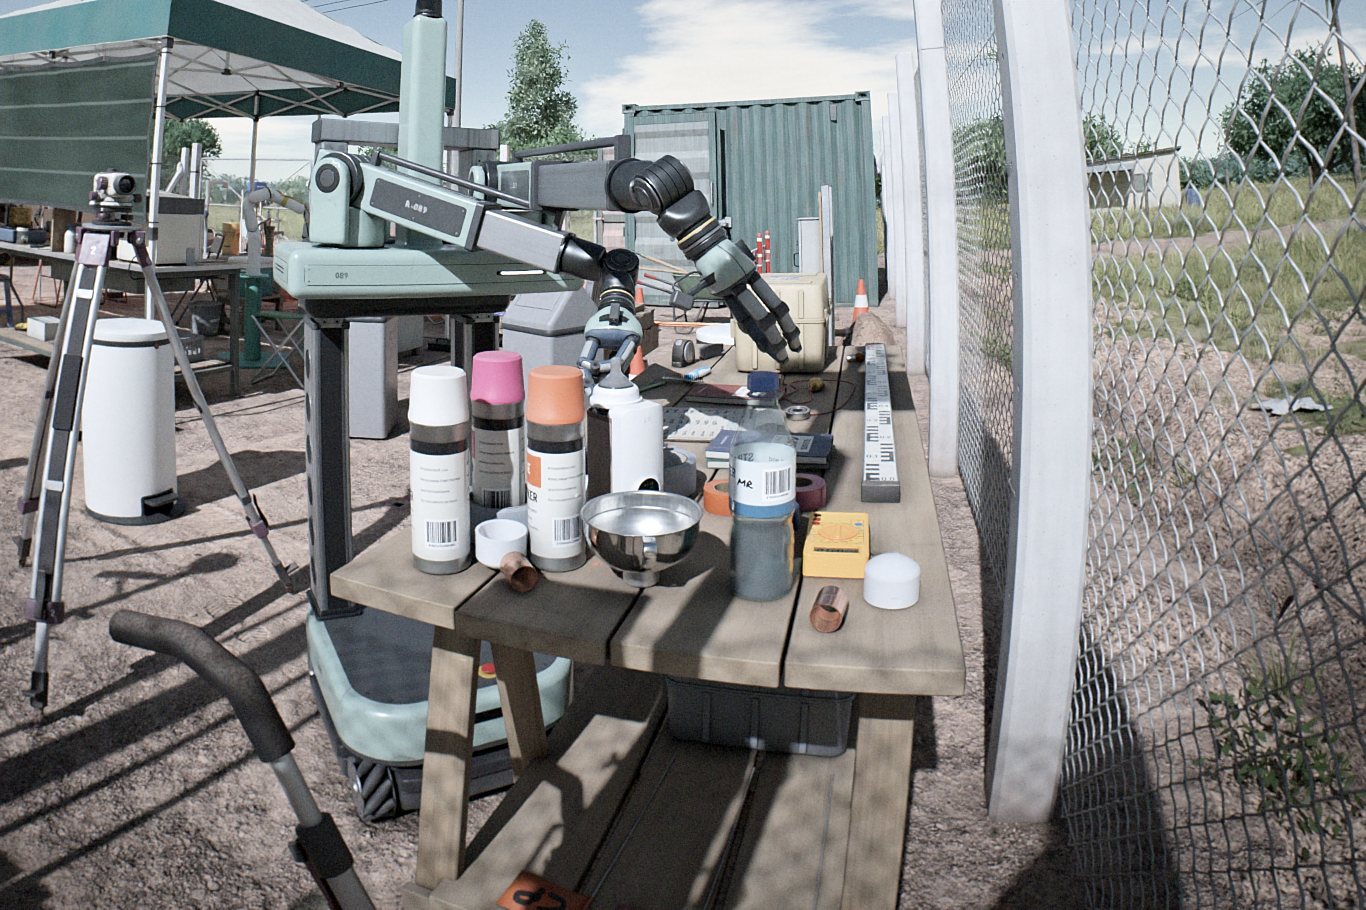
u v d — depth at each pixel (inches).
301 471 115.01
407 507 103.44
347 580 27.23
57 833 31.67
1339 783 11.82
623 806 34.80
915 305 188.01
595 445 34.17
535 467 30.25
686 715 37.84
